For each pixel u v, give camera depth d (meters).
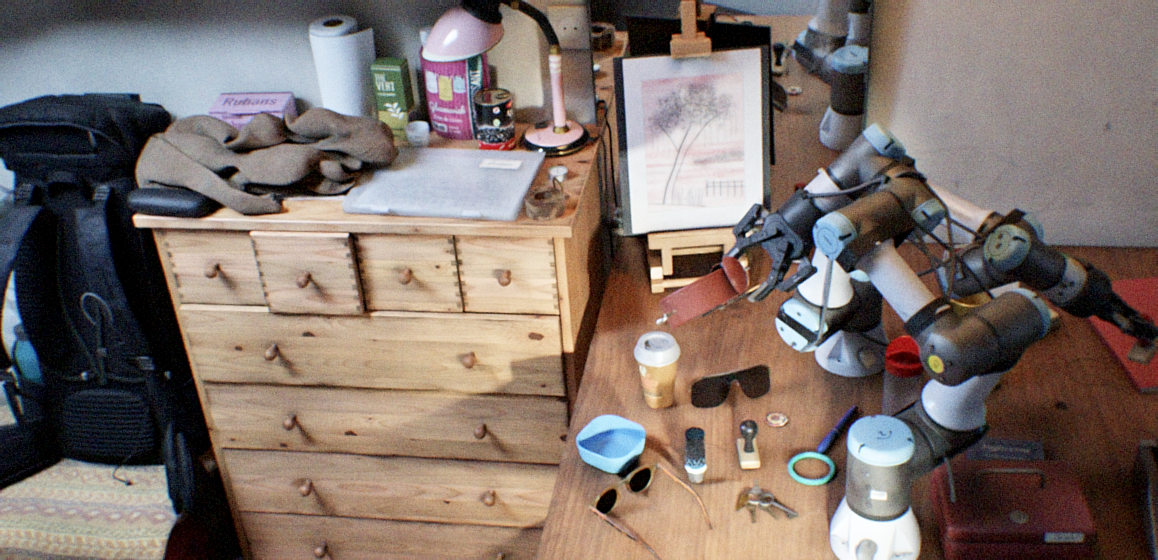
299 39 2.658
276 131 2.472
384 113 2.606
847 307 2.167
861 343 2.285
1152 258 2.556
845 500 1.931
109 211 2.617
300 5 2.618
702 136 2.484
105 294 2.585
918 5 2.417
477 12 2.385
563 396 2.519
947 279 1.934
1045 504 1.911
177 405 2.750
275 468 2.753
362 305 2.466
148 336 2.686
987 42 2.434
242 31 2.670
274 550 2.892
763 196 2.534
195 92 2.765
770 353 2.383
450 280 2.416
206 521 2.725
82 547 2.641
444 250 2.382
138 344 2.635
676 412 2.259
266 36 2.667
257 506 2.822
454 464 2.666
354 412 2.628
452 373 2.521
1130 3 2.358
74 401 2.758
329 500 2.778
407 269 2.414
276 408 2.656
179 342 2.752
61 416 2.805
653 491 2.095
